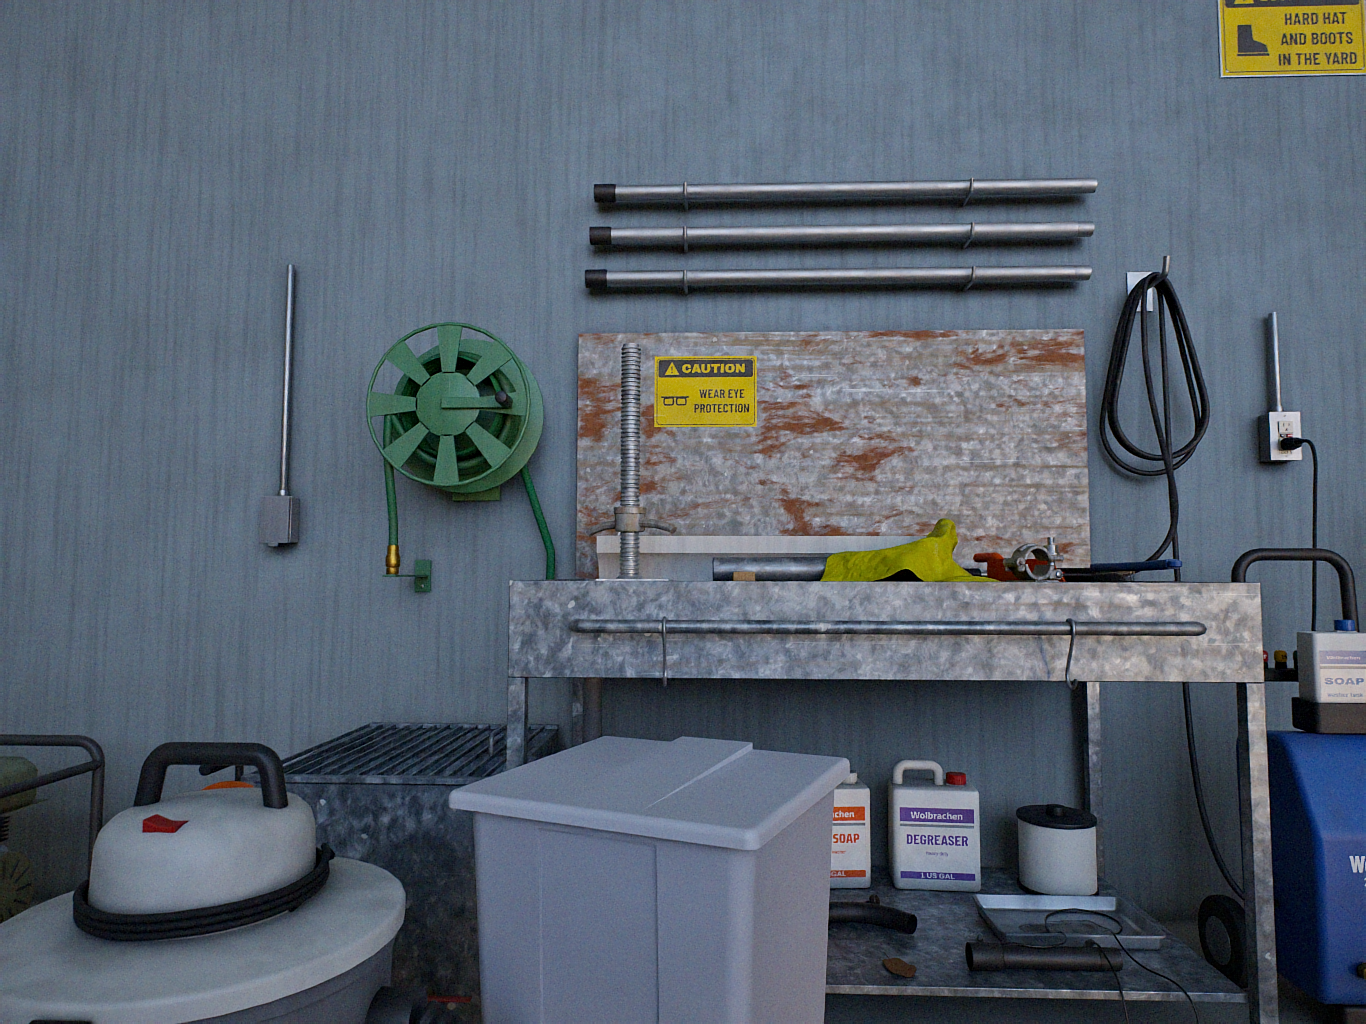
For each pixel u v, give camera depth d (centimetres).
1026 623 139.9
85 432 227.3
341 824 155.7
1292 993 171.5
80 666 223.1
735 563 165.1
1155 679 144.0
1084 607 145.3
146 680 222.1
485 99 229.0
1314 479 198.9
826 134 224.5
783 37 226.8
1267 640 211.4
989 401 215.1
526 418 197.6
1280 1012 164.0
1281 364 215.8
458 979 153.0
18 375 229.1
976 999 168.7
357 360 225.6
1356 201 217.8
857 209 222.9
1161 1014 163.1
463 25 230.6
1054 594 145.6
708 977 93.7
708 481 216.7
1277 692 210.5
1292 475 213.8
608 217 225.4
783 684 215.5
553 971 102.5
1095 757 205.4
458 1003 152.7
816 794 109.3
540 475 221.5
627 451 163.7
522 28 229.9
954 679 145.4
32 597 224.8
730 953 92.8
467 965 153.1
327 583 221.9
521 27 229.9
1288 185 218.7
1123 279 218.8
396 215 227.8
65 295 230.1
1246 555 182.9
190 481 225.2
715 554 182.7
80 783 221.0
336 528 222.8
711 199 224.6
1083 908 177.5
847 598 147.0
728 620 142.4
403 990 89.7
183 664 222.0
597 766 119.2
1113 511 215.0
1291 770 161.5
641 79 227.6
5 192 232.7
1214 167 219.8
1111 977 148.6
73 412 227.8
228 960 78.5
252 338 227.2
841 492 215.1
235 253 228.9
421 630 220.1
